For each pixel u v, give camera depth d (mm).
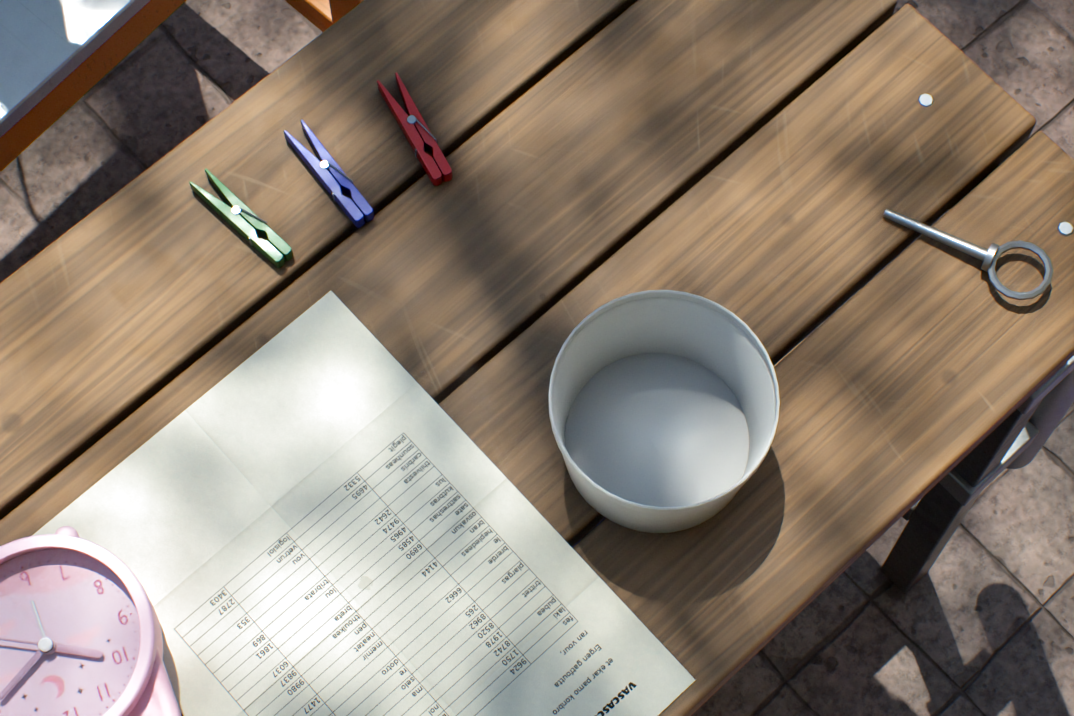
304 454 1133
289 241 1179
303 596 1104
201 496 1124
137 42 1428
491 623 1100
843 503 1126
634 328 1124
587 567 1111
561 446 1062
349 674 1090
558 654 1094
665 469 1129
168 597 1104
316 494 1125
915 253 1179
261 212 1185
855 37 1230
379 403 1143
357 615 1101
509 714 1083
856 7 1236
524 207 1188
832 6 1236
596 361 1136
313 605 1103
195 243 1178
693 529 1120
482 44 1225
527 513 1122
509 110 1210
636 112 1210
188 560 1111
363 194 1189
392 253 1177
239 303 1165
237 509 1121
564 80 1217
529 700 1085
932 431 1141
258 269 1172
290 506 1122
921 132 1206
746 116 1209
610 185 1193
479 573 1109
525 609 1103
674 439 1135
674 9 1234
